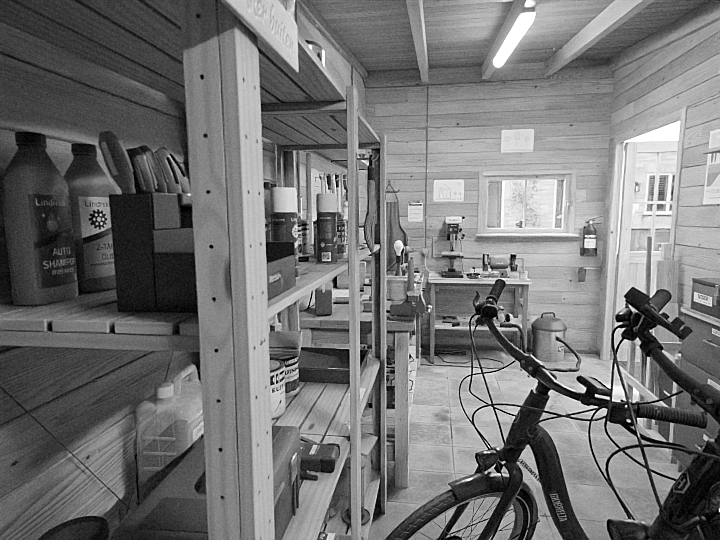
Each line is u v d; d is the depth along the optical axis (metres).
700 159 2.909
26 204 0.699
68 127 0.939
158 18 0.730
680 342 3.068
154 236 0.656
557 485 1.361
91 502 1.018
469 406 3.434
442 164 4.666
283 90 1.149
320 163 2.842
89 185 0.821
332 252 1.272
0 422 0.805
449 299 4.830
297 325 2.213
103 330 0.617
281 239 0.964
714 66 2.795
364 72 4.454
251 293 0.571
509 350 1.295
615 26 2.791
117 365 1.088
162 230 0.677
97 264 0.839
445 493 1.360
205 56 0.528
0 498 0.818
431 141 4.653
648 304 0.978
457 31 3.242
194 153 0.545
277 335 1.779
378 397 2.200
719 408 0.823
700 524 0.922
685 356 2.471
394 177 4.752
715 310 2.251
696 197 2.943
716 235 2.732
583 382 1.063
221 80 0.530
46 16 0.739
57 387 0.920
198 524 0.749
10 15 0.727
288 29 0.652
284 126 1.624
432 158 4.673
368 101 4.694
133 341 0.614
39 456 0.884
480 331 4.825
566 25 3.185
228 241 0.553
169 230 0.695
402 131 4.682
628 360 3.250
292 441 1.033
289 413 1.581
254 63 0.573
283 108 1.279
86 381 0.994
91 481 1.016
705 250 2.837
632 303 0.917
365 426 2.594
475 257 4.718
